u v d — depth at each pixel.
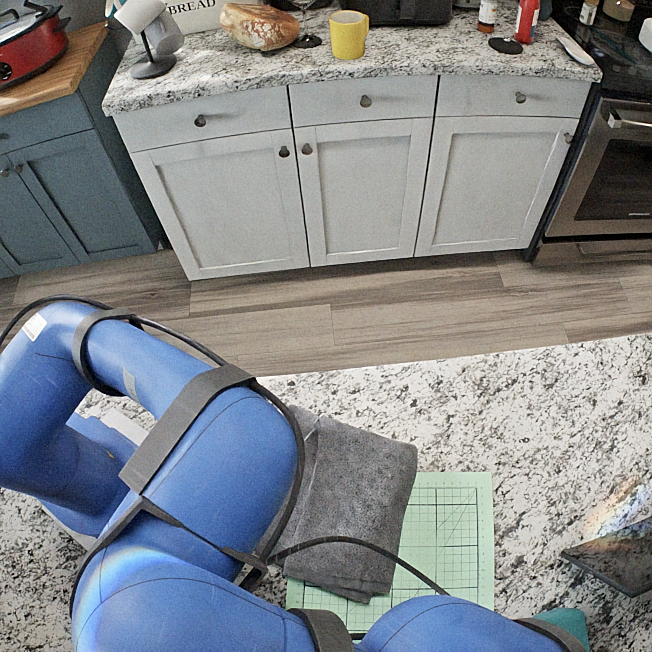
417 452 0.545
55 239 1.709
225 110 1.119
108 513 0.465
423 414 0.586
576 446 0.542
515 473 0.536
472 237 1.630
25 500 0.566
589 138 1.144
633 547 0.405
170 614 0.143
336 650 0.164
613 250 1.614
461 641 0.176
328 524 0.498
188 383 0.266
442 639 0.178
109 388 0.368
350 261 1.705
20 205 1.534
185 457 0.241
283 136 1.207
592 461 0.529
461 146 1.267
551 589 0.459
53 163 1.396
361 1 1.019
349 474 0.523
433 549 0.501
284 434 0.263
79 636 0.146
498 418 0.573
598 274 1.723
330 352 1.661
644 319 1.601
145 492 0.236
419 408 0.591
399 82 1.072
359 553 0.477
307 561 0.482
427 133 1.216
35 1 1.220
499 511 0.515
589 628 0.425
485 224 1.570
